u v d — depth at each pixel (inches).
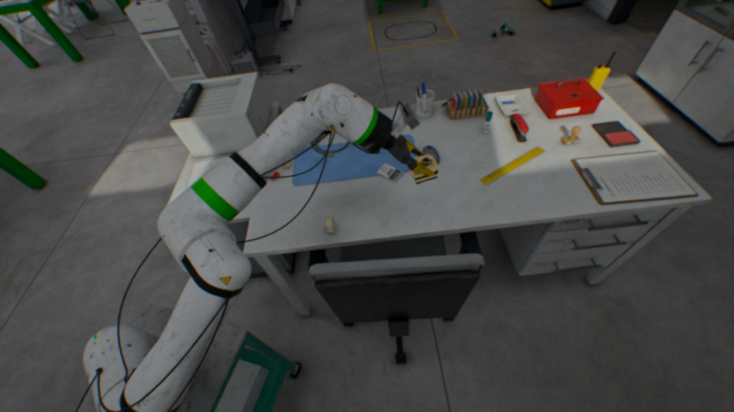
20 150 117.42
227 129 59.90
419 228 41.81
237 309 68.25
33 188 101.12
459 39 133.90
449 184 46.03
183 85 123.33
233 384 47.39
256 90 64.79
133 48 167.74
